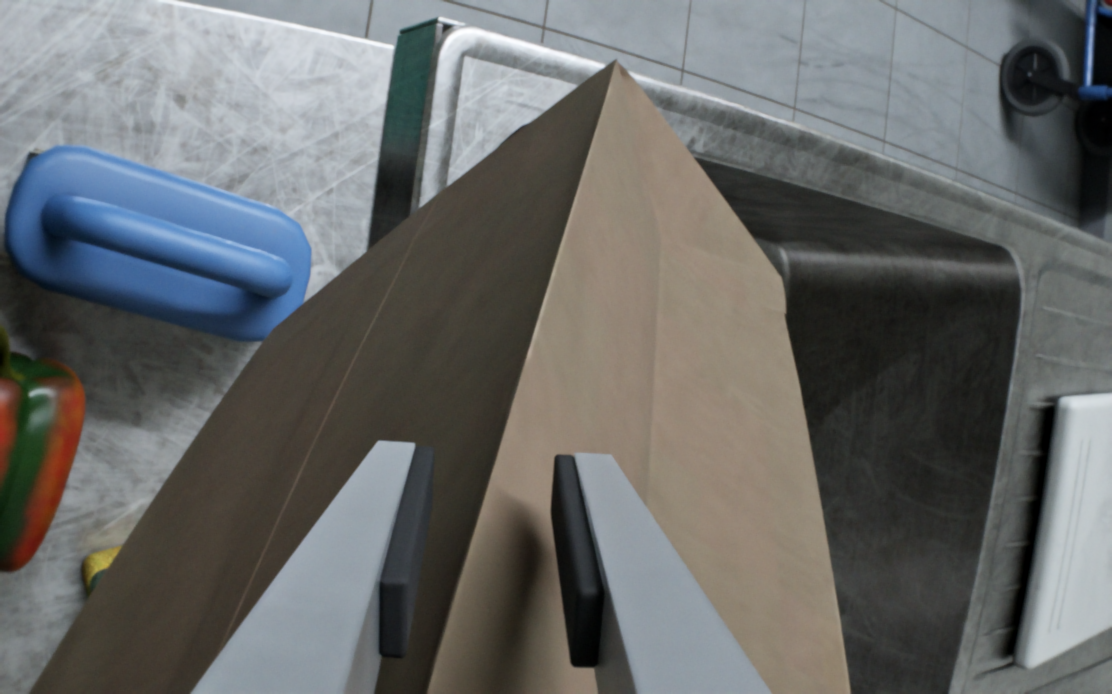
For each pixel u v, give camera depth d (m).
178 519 0.214
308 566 0.068
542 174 0.214
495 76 0.515
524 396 0.117
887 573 0.955
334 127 0.469
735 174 0.653
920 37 2.126
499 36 0.512
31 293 0.399
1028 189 2.478
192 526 0.202
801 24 1.898
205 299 0.411
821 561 0.177
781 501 0.185
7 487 0.345
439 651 0.080
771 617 0.155
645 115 0.269
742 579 0.158
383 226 0.526
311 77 0.458
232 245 0.378
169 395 0.442
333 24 1.367
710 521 0.166
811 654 0.153
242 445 0.224
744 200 0.773
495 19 1.514
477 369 0.140
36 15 0.379
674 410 0.187
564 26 1.587
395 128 0.522
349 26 1.381
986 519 0.873
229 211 0.412
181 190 0.399
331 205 0.475
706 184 0.280
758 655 0.146
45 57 0.385
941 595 0.905
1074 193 2.640
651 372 0.187
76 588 0.427
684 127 0.593
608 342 0.159
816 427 1.036
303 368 0.238
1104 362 0.989
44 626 0.419
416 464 0.095
